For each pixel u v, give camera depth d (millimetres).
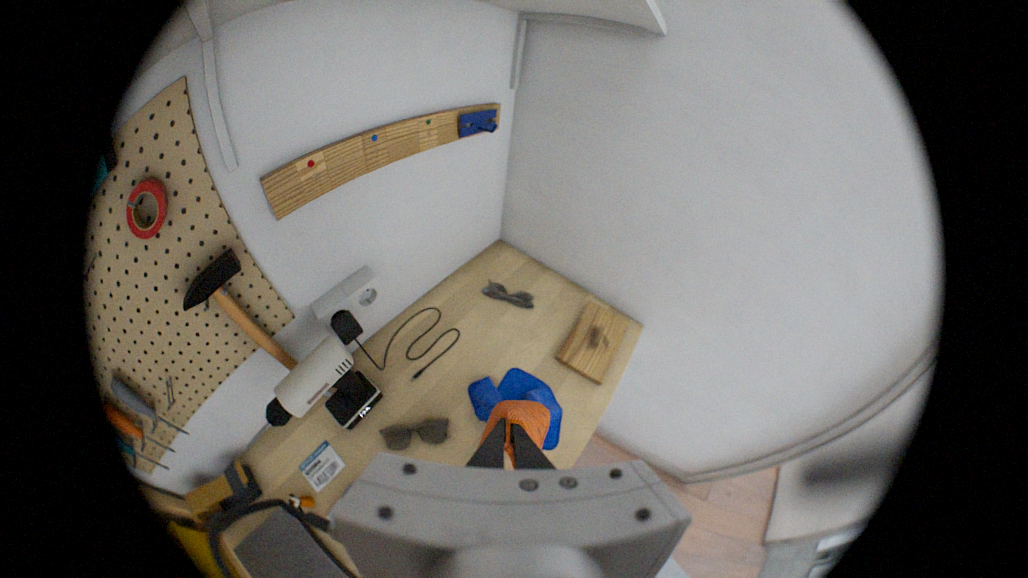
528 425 202
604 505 72
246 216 203
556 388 514
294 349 356
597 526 61
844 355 240
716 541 638
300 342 365
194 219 129
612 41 317
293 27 118
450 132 409
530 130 541
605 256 619
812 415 343
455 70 349
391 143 328
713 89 267
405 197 435
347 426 368
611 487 83
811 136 180
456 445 412
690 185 396
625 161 455
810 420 351
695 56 250
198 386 163
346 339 360
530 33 384
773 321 386
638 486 81
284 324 311
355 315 416
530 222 711
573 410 483
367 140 292
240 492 168
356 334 376
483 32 329
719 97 269
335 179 284
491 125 467
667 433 856
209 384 185
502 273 723
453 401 471
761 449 538
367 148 300
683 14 208
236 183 172
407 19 222
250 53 97
